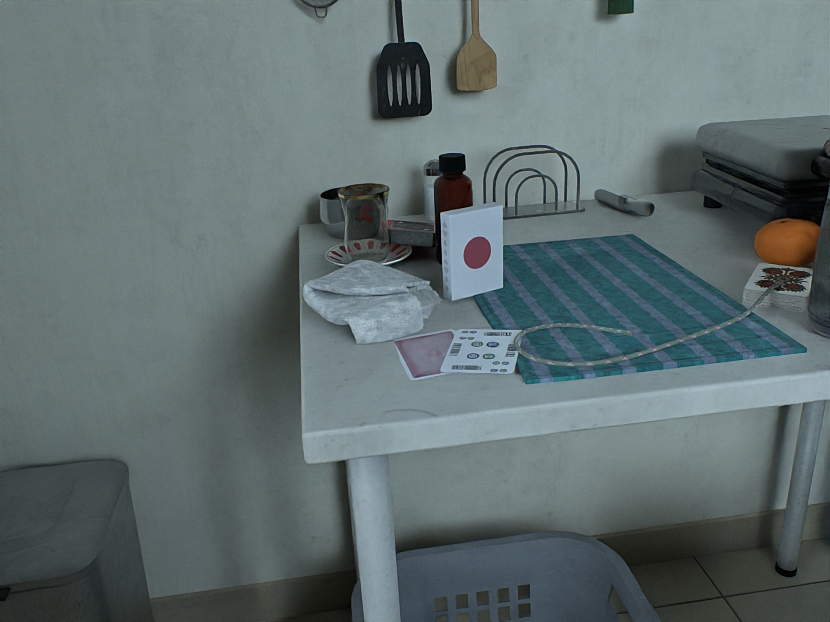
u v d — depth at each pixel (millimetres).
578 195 1083
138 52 1018
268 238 1138
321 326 745
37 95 1019
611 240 944
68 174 1062
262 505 1311
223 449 1259
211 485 1281
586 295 775
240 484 1289
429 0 1048
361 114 1091
